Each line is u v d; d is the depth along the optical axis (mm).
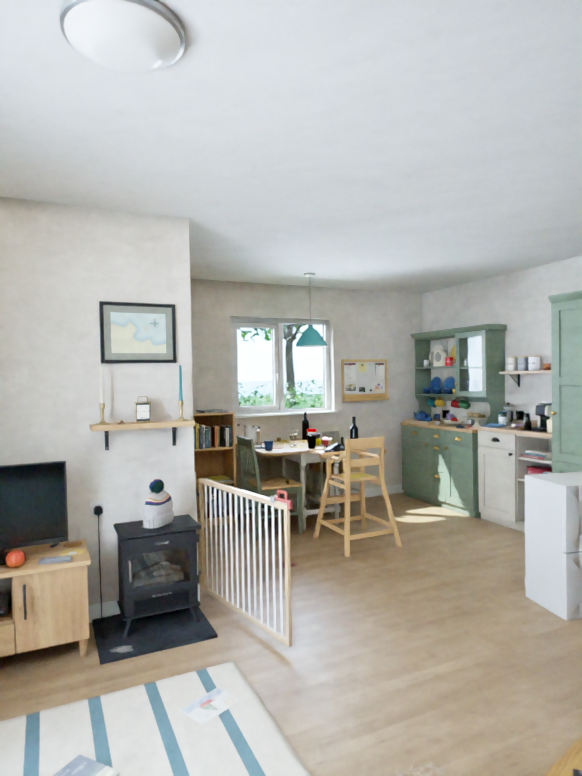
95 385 3033
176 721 2128
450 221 3420
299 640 2779
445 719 2118
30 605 2521
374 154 2371
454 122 2085
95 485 3040
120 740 2021
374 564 3888
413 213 3238
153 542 2839
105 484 3064
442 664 2523
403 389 6288
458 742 1984
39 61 1641
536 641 2724
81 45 1476
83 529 3016
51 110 1937
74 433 2989
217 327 5303
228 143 2234
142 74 1721
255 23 1484
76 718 2158
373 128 2123
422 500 5820
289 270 4874
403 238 3819
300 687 2356
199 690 2338
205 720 2128
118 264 3077
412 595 3325
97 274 3029
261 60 1657
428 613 3068
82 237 2993
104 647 2704
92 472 3032
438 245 4043
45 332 2918
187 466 3267
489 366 5160
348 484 4193
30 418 2893
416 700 2246
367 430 6080
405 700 2248
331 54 1633
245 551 4235
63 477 2747
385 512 5376
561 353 4115
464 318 5753
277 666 2532
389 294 6184
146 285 3147
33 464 2687
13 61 1639
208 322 5262
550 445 4772
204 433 4958
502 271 5103
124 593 2799
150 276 3156
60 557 2611
